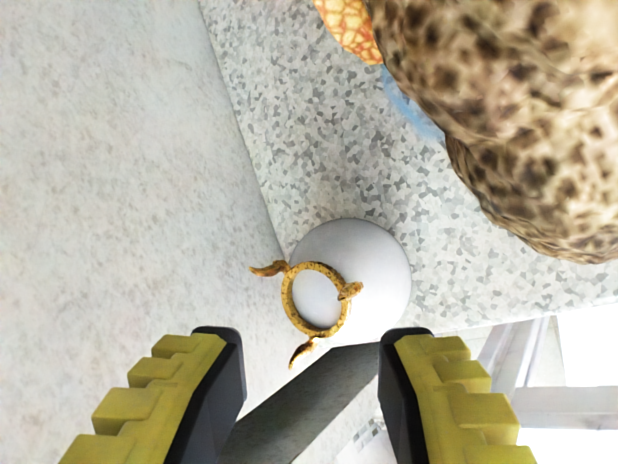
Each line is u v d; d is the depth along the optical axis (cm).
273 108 20.0
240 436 23.8
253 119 20.8
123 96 16.7
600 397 23.8
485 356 34.0
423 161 16.5
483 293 16.3
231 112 21.7
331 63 17.8
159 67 18.6
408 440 7.0
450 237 16.6
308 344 14.8
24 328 11.8
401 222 17.6
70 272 13.4
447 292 17.1
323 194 19.5
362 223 15.7
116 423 7.2
